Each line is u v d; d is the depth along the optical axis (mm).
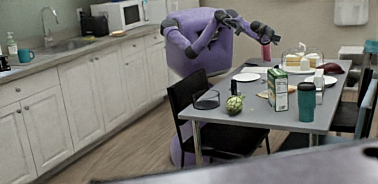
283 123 1724
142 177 780
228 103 1855
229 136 2257
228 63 2721
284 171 751
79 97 3066
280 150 2030
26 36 3296
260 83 2323
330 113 1780
